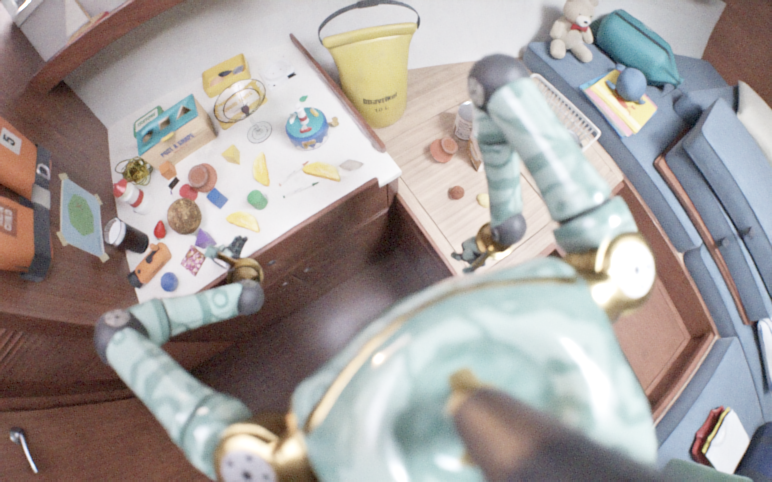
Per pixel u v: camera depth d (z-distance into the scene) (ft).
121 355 0.793
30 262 0.988
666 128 2.855
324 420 0.624
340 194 2.370
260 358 4.288
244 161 2.485
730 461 1.443
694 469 1.434
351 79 2.613
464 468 0.586
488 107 1.005
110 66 2.209
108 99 2.486
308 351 4.321
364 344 0.714
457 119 2.937
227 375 4.203
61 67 1.520
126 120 2.742
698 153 2.096
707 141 1.935
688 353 2.673
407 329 0.674
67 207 1.671
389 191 2.726
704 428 1.815
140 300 2.145
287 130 2.367
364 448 0.553
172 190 2.434
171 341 2.537
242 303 1.449
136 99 2.674
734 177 1.818
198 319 1.229
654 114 2.892
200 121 2.299
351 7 2.039
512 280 0.731
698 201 2.354
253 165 2.414
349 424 0.588
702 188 2.245
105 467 1.640
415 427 0.599
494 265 2.787
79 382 1.879
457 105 3.337
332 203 2.262
